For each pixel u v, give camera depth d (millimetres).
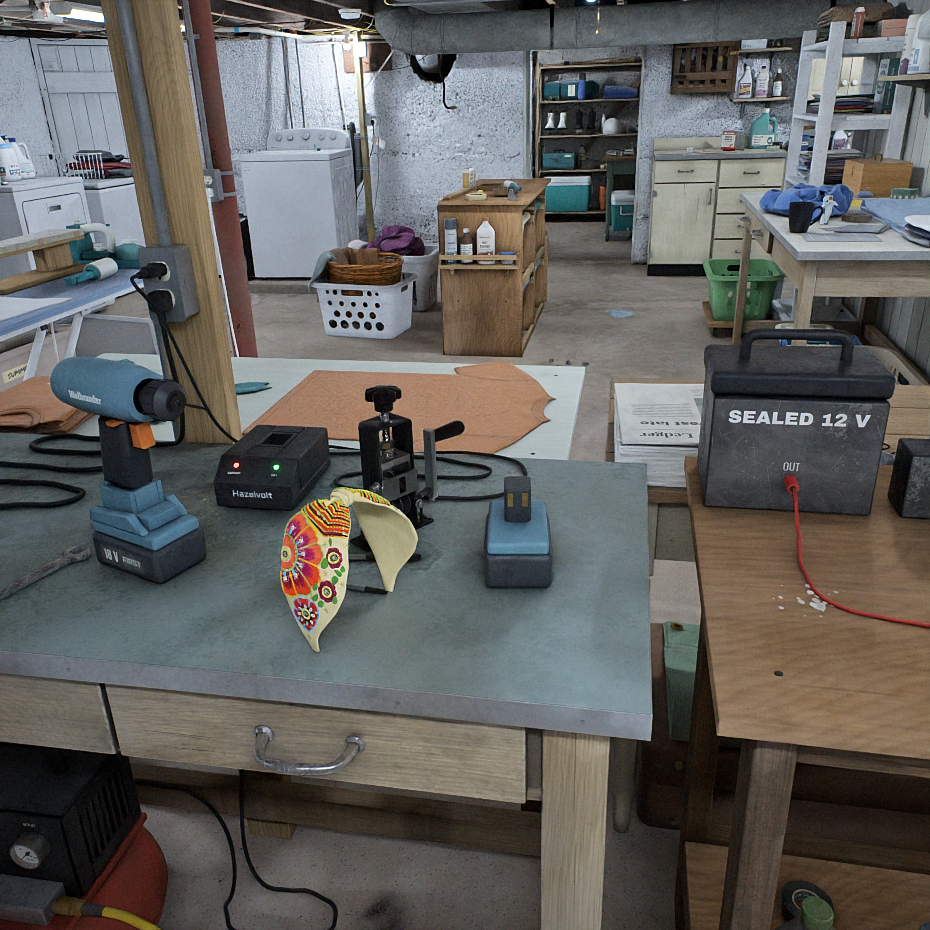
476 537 1030
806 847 1393
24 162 5602
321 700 791
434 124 7062
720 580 924
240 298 3082
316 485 1183
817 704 735
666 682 1784
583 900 879
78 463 1282
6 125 6516
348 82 7054
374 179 7336
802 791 1590
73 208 5702
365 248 5376
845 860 1373
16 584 948
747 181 6267
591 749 798
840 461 1029
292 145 6745
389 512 863
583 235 8769
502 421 1552
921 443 1042
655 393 1511
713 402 1032
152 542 928
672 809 1661
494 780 820
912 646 807
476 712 762
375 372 1853
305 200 6352
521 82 6810
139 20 1113
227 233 2986
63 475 1241
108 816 1369
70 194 5669
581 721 743
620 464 1220
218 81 2818
